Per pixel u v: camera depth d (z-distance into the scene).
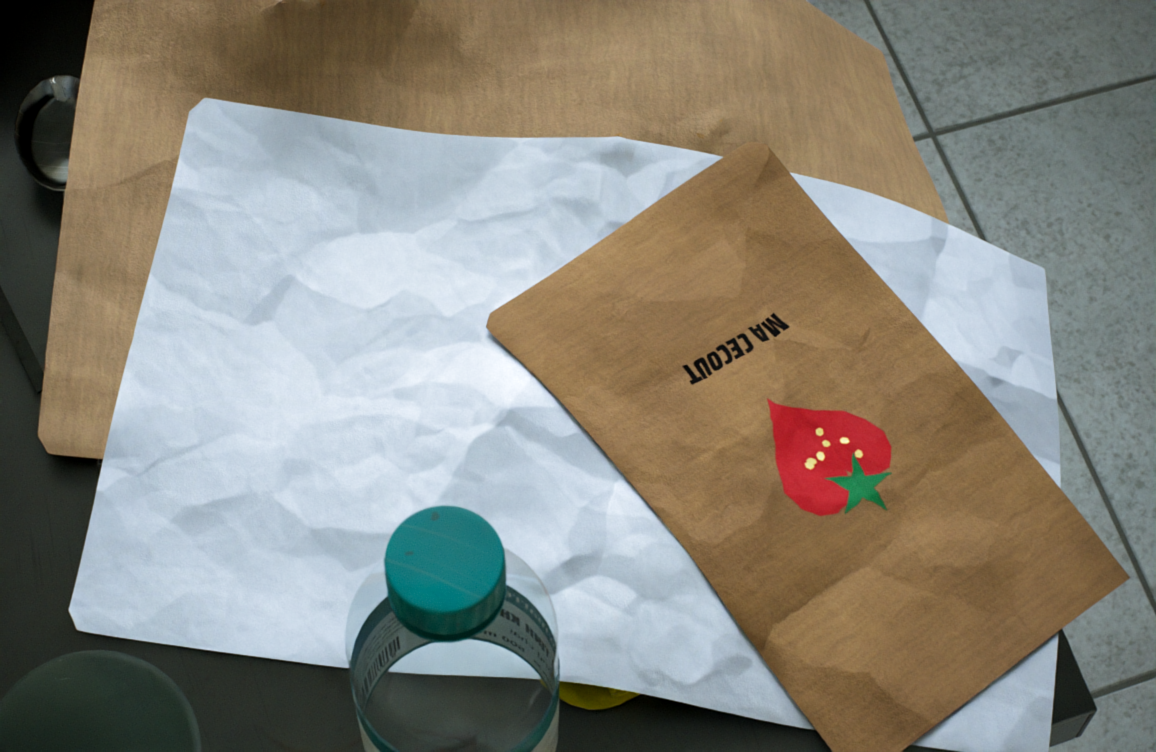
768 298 0.901
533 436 0.857
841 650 0.831
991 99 1.515
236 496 0.866
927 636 0.835
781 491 0.857
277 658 0.834
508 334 0.884
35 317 0.905
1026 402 0.899
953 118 1.507
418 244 0.921
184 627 0.839
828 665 0.828
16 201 0.932
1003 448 0.880
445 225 0.925
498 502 0.848
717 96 0.938
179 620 0.841
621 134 0.926
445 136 0.942
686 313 0.892
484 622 0.631
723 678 0.822
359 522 0.858
